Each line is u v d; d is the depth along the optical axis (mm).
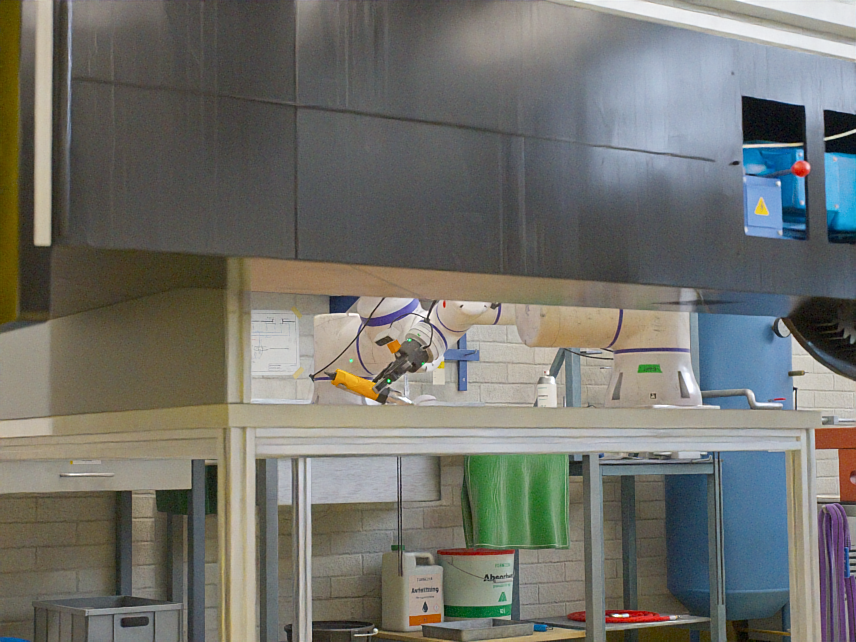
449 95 2074
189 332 2423
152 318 2526
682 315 3276
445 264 2050
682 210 2298
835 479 7012
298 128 1939
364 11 2007
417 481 4994
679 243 2289
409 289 2269
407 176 2026
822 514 4381
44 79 1774
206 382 2374
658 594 6346
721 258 2336
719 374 5997
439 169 2056
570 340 3223
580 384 5580
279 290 2261
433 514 5736
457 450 2582
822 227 2466
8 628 4793
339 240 1961
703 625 5808
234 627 2321
